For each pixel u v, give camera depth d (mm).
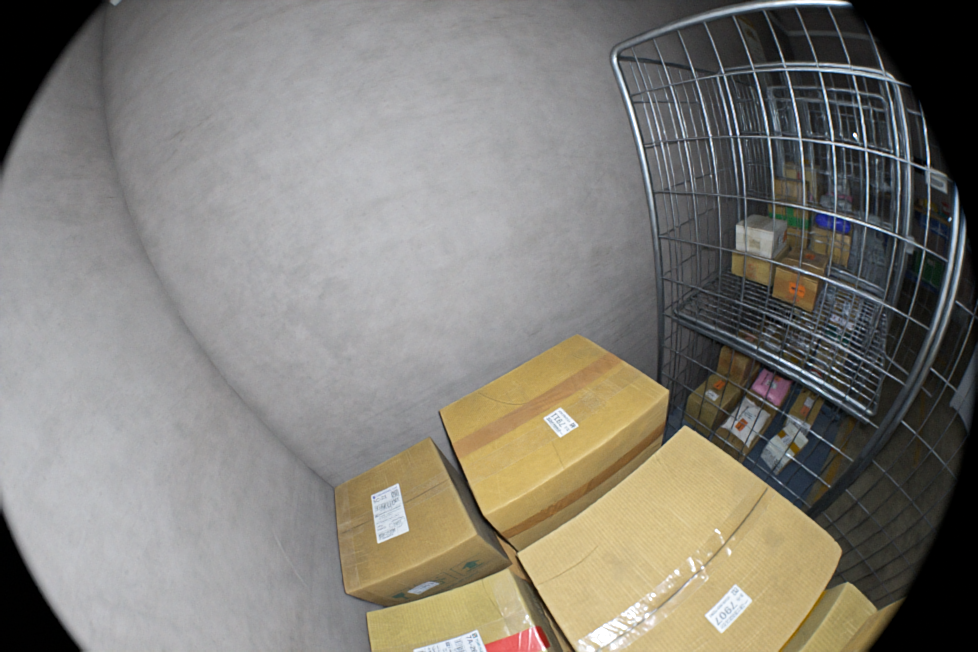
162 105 241
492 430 542
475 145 549
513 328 767
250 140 383
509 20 423
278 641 239
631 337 961
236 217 436
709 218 897
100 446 156
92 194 179
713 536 258
